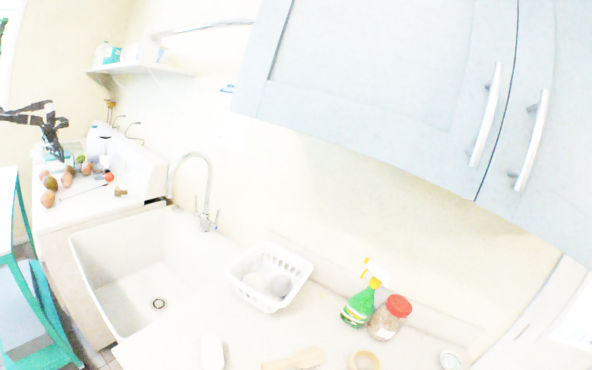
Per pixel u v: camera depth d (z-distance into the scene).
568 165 0.152
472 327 0.496
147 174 0.853
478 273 0.494
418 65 0.241
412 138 0.262
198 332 0.427
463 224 0.504
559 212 0.165
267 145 0.741
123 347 0.302
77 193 0.687
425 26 0.219
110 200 0.756
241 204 0.845
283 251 0.716
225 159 0.841
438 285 0.561
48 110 0.502
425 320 0.574
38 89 0.769
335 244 0.697
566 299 0.314
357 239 0.660
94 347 0.685
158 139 1.057
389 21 0.241
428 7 0.207
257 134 0.751
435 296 0.569
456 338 0.526
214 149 0.859
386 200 0.599
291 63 0.323
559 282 0.338
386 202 0.600
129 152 0.942
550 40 0.118
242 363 0.390
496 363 0.462
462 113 0.223
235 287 0.589
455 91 0.226
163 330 0.391
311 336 0.514
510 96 0.182
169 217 0.912
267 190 0.776
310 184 0.697
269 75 0.342
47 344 0.429
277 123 0.347
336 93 0.303
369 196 0.620
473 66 0.199
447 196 0.515
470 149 0.211
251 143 0.769
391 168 0.576
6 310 0.325
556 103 0.147
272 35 0.318
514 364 0.415
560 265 0.328
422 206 0.553
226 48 0.744
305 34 0.301
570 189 0.154
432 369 0.434
